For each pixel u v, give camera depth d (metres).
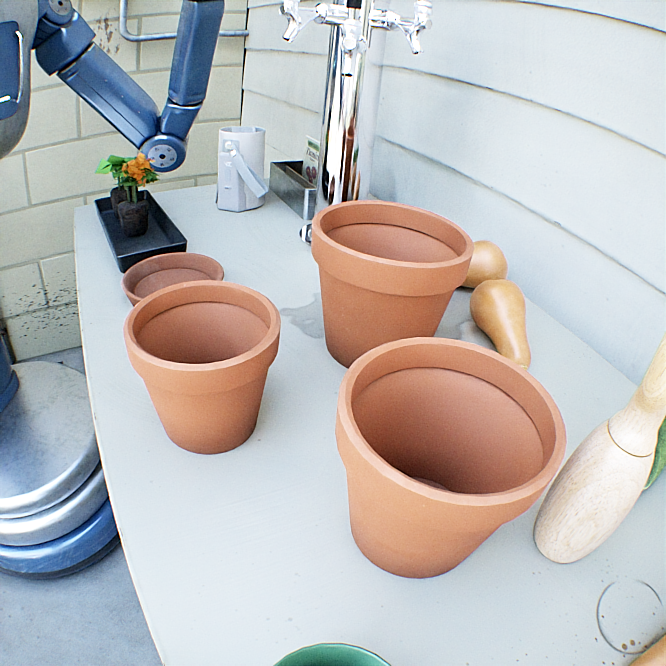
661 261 0.446
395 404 0.325
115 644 0.860
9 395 1.065
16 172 1.254
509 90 0.578
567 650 0.241
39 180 1.313
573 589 0.283
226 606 0.270
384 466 0.225
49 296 1.555
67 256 1.513
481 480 0.324
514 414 0.298
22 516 0.867
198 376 0.303
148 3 1.144
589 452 0.263
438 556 0.262
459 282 0.410
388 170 0.897
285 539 0.317
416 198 0.842
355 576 0.297
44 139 1.247
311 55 1.043
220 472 0.361
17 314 1.522
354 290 0.407
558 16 0.458
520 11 0.508
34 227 1.391
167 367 0.299
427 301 0.408
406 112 0.799
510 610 0.273
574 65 0.469
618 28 0.389
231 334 0.401
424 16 0.453
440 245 0.478
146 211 0.673
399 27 0.487
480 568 0.303
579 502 0.264
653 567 0.289
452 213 0.769
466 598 0.283
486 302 0.508
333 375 0.467
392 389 0.317
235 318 0.394
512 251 0.670
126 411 0.402
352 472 0.248
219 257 0.650
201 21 0.754
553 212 0.579
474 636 0.258
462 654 0.248
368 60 0.542
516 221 0.651
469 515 0.215
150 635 0.899
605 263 0.528
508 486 0.286
